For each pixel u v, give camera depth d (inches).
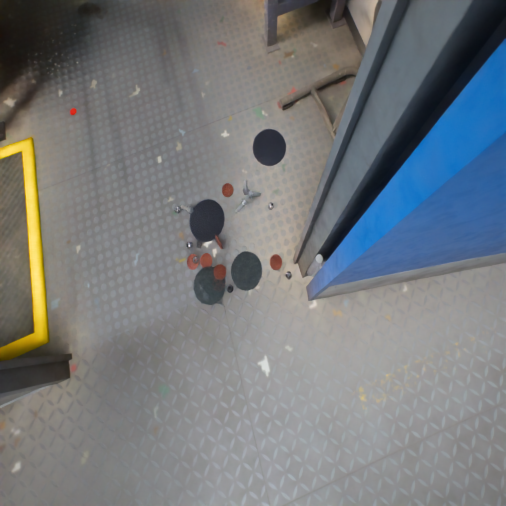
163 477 33.06
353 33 47.52
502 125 6.62
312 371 35.22
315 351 35.79
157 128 45.06
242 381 35.29
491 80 6.78
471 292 36.75
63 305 38.62
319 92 45.43
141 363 36.31
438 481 31.87
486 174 8.68
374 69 10.57
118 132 45.20
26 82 48.43
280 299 37.59
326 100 44.99
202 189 42.04
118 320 37.80
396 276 29.33
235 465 33.04
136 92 47.01
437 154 8.88
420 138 12.94
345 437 33.27
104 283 39.14
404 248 16.92
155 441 34.02
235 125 44.54
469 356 34.88
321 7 49.86
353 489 31.98
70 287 39.21
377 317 36.48
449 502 31.37
